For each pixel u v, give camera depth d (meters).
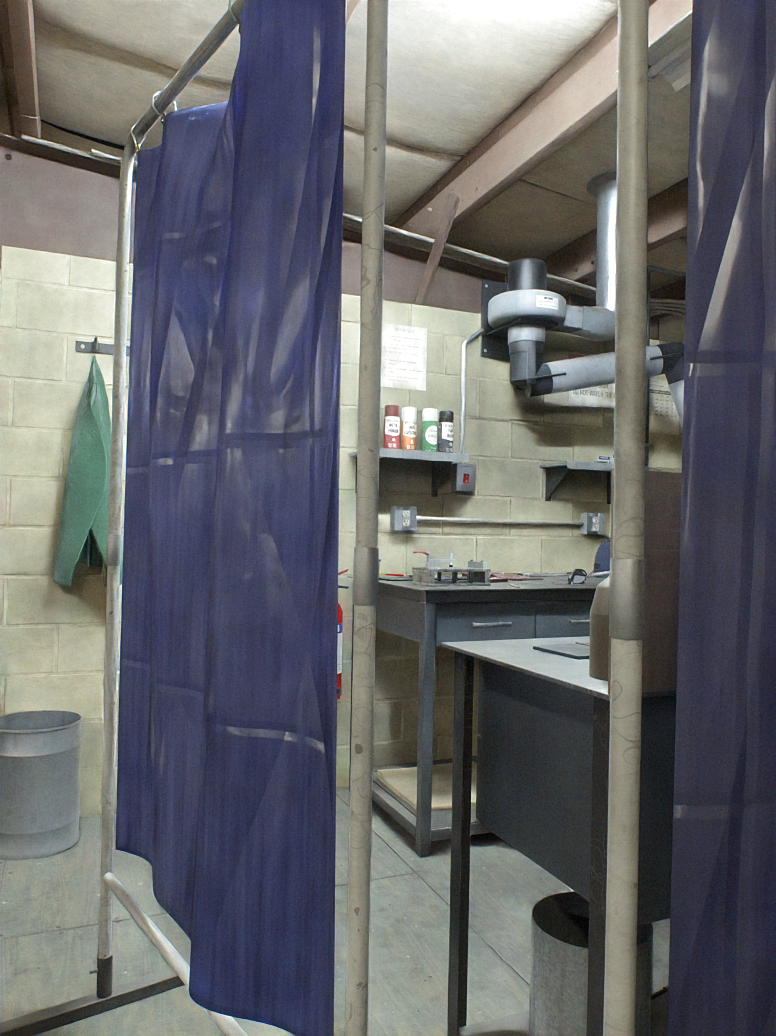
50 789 2.525
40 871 2.402
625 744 0.666
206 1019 1.692
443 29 2.690
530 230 4.197
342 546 3.272
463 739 1.426
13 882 2.321
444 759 3.388
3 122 3.738
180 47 2.951
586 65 2.893
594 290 4.540
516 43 2.732
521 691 1.339
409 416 3.257
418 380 3.416
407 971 1.899
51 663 2.829
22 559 2.796
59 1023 1.649
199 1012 1.716
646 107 0.681
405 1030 1.670
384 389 3.355
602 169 3.503
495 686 1.420
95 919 2.115
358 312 3.313
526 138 3.273
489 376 3.559
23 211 3.630
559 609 2.822
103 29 2.893
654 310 4.750
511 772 1.361
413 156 3.600
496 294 3.564
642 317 0.675
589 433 3.772
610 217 3.531
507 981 1.864
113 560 1.732
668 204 3.814
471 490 3.447
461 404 3.475
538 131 3.188
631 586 0.666
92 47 3.051
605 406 3.809
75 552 2.720
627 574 0.667
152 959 1.925
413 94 3.089
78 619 2.866
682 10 2.431
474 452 3.524
